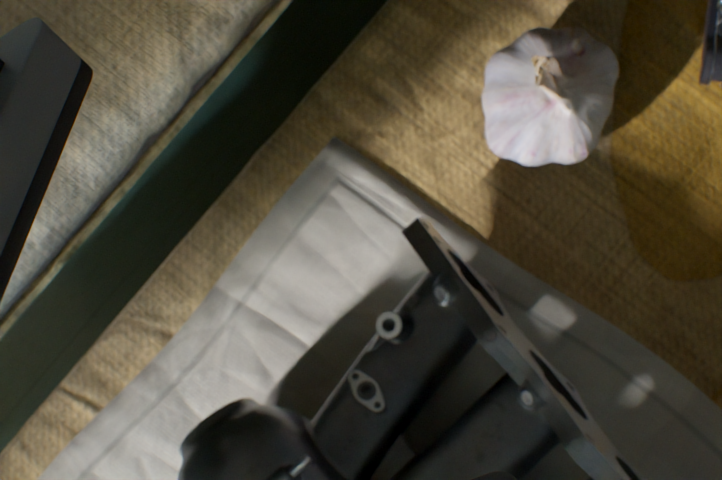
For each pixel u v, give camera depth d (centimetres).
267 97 112.0
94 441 67.0
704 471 65.0
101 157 52.0
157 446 66.8
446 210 68.3
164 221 111.2
